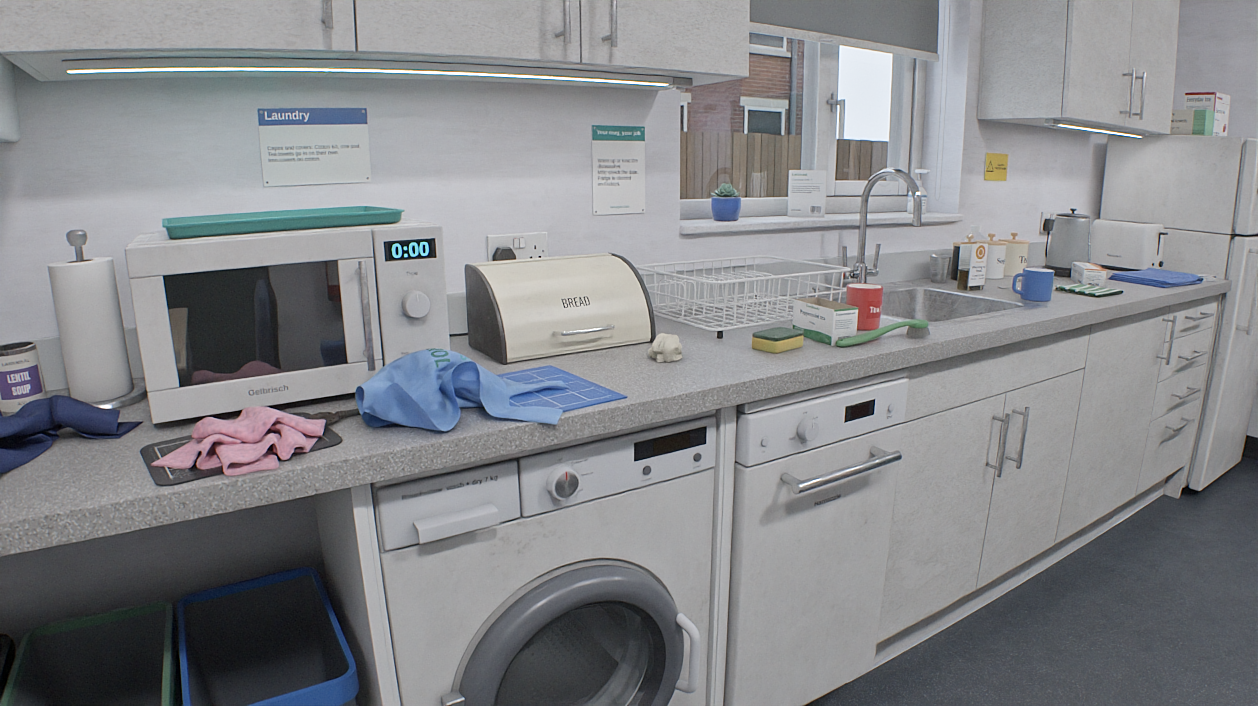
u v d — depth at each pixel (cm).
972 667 182.6
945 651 189.9
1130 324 210.5
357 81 138.7
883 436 150.1
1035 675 177.6
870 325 160.8
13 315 115.8
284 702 101.3
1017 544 199.4
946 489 171.9
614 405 111.3
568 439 107.5
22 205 113.1
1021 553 202.2
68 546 127.8
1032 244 273.1
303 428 94.3
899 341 151.1
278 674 137.9
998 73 231.2
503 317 135.0
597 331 140.1
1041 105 220.4
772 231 203.0
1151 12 233.6
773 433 131.8
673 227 185.4
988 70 234.2
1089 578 220.8
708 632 141.0
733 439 130.7
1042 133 265.4
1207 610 198.3
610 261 155.1
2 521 71.3
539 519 113.8
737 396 123.3
